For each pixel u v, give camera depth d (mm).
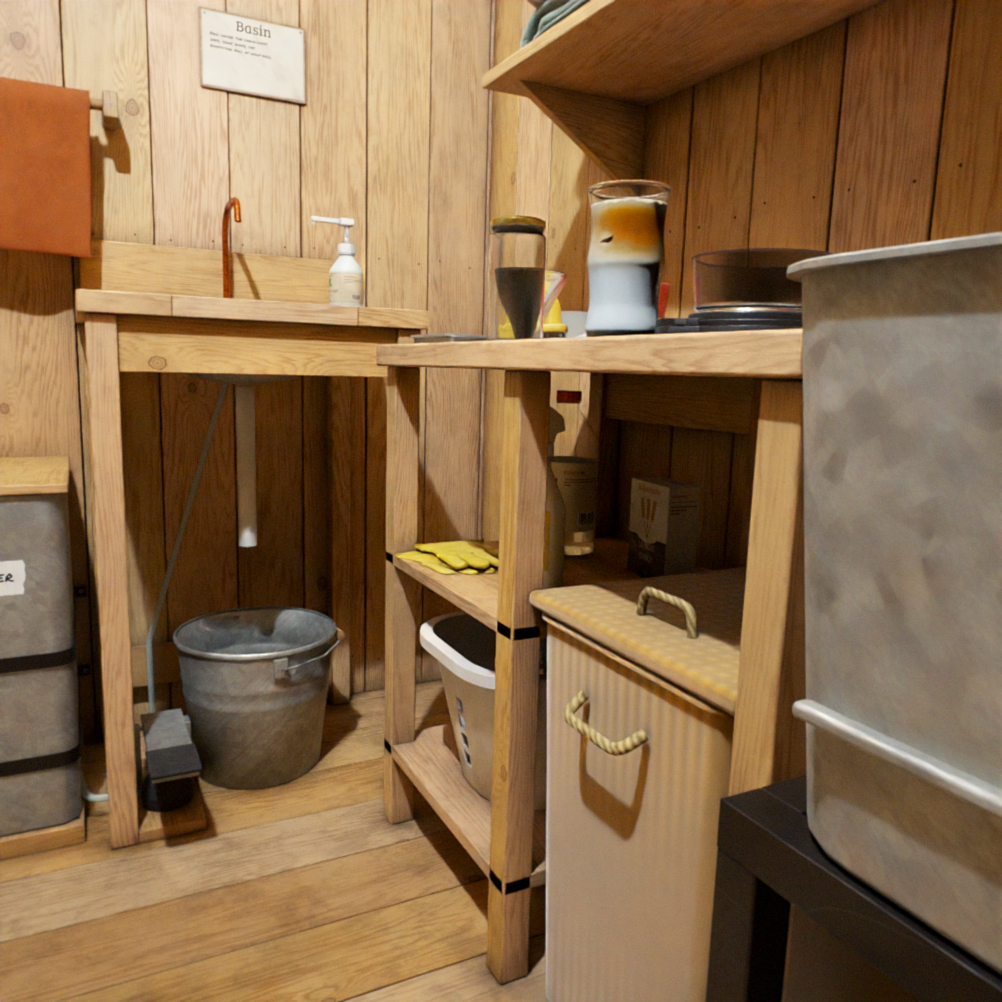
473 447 1916
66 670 1236
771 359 544
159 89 1509
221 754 1424
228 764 1426
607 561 1264
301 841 1289
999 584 298
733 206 1172
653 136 1322
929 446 317
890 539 337
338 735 1661
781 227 1094
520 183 1715
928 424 316
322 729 1555
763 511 577
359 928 1094
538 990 994
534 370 831
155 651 1630
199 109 1544
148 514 1614
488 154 1822
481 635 1311
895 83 936
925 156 907
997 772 307
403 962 1034
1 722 1199
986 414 295
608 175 1335
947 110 882
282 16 1586
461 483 1916
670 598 792
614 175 1326
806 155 1051
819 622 378
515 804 967
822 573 373
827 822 387
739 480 1185
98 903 1129
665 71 1174
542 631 946
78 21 1437
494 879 998
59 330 1496
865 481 345
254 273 1613
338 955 1043
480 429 1920
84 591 1577
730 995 447
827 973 761
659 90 1254
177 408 1607
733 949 443
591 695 834
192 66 1528
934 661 325
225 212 1508
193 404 1620
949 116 880
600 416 1406
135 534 1609
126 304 1136
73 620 1425
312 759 1512
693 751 696
